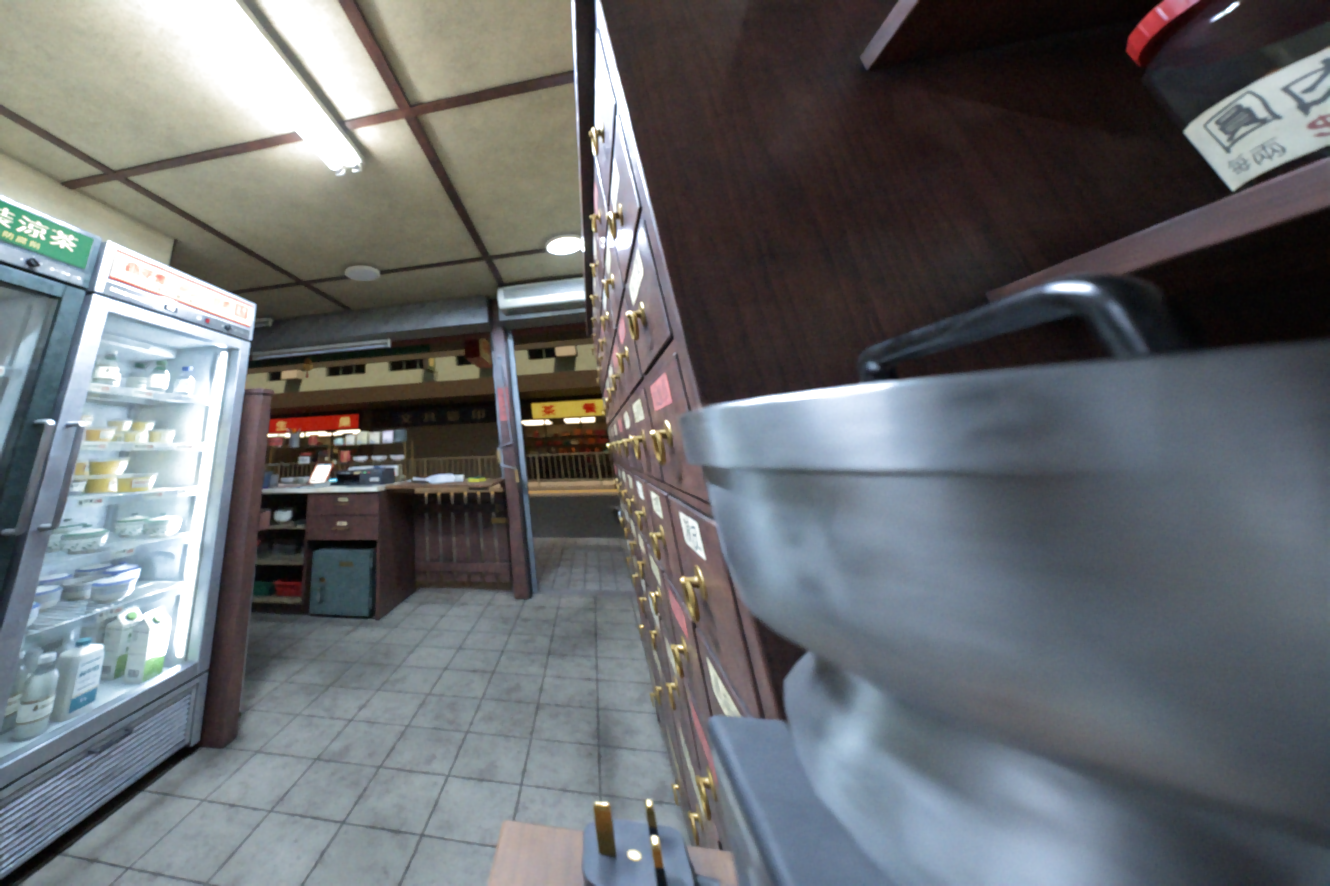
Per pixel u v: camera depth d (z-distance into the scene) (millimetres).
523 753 1297
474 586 2940
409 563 2863
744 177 354
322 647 2078
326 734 1421
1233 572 61
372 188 1912
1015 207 300
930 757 93
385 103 1454
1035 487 74
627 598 2594
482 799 1130
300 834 1045
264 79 1293
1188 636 62
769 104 370
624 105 407
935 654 81
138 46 1224
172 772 1272
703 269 337
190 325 1554
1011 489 76
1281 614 58
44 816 991
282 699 1639
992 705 75
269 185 1864
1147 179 288
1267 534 60
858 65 363
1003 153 314
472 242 2435
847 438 92
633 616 2315
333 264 2645
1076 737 68
